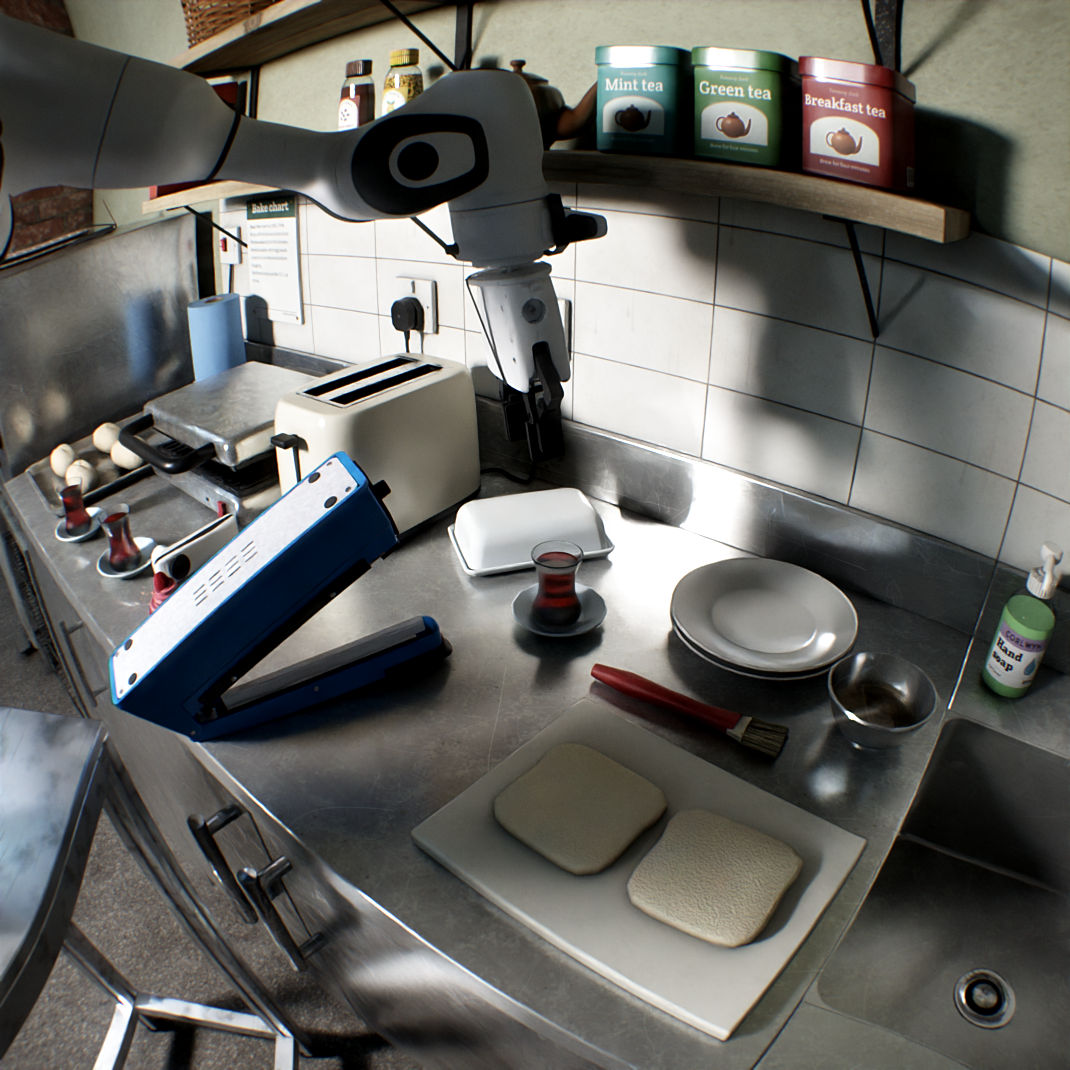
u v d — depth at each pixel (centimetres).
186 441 98.5
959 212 52.7
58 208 180.9
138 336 140.2
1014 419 67.2
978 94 53.6
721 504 94.9
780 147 57.0
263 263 135.1
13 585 186.5
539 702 71.7
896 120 48.9
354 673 70.6
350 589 87.6
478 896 52.4
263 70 115.4
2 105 32.3
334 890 59.9
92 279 123.6
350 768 63.5
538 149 56.5
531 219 58.3
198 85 40.3
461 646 78.9
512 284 60.7
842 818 57.9
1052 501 67.3
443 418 95.3
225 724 65.2
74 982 109.0
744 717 67.0
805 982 44.0
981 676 72.7
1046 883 65.2
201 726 64.1
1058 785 61.3
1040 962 56.8
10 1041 37.3
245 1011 113.5
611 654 78.0
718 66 55.5
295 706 68.6
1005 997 54.1
